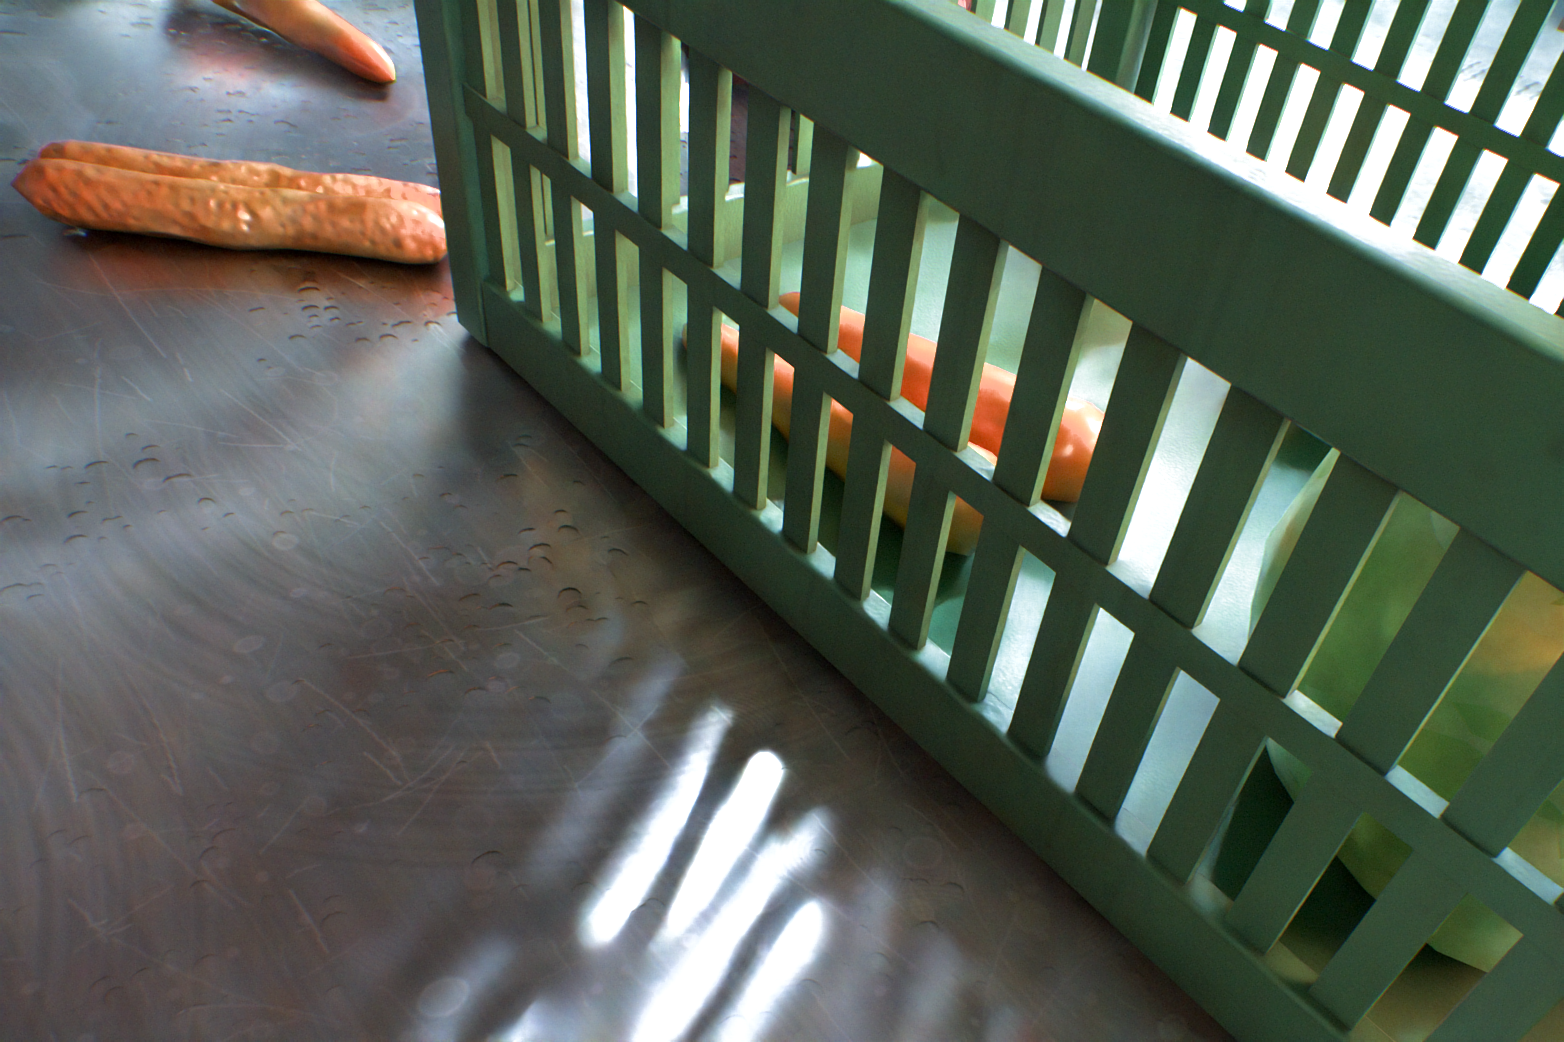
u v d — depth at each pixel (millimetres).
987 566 268
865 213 508
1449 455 173
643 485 370
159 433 364
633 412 356
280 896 265
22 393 368
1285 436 442
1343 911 297
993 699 295
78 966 248
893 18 215
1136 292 201
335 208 429
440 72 350
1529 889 198
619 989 262
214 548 334
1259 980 255
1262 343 188
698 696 322
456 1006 254
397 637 322
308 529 345
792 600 332
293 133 505
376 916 265
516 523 359
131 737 288
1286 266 179
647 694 320
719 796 301
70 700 293
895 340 258
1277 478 423
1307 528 201
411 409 389
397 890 270
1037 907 292
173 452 359
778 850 292
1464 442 171
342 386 392
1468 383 167
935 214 524
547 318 379
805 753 314
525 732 306
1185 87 542
